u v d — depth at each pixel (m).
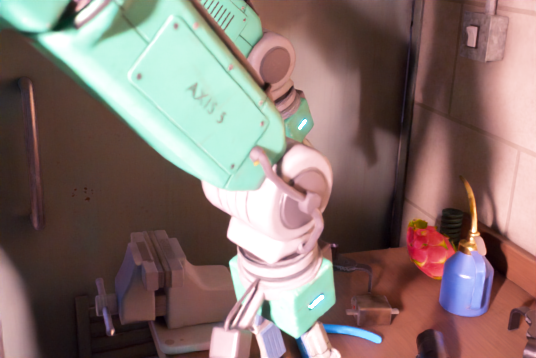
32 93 1.176
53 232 1.330
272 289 0.545
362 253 1.319
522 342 1.041
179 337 0.996
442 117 1.434
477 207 1.342
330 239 1.609
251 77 0.431
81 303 1.392
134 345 1.480
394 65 1.528
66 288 1.378
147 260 0.974
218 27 0.408
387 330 1.061
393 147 1.599
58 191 1.309
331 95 1.487
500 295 1.179
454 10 1.364
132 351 1.479
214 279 1.040
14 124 1.237
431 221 1.506
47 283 1.358
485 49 1.215
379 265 1.273
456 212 1.322
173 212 1.421
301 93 0.958
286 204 0.485
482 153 1.314
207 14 0.399
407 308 1.126
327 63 1.458
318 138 1.508
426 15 1.461
